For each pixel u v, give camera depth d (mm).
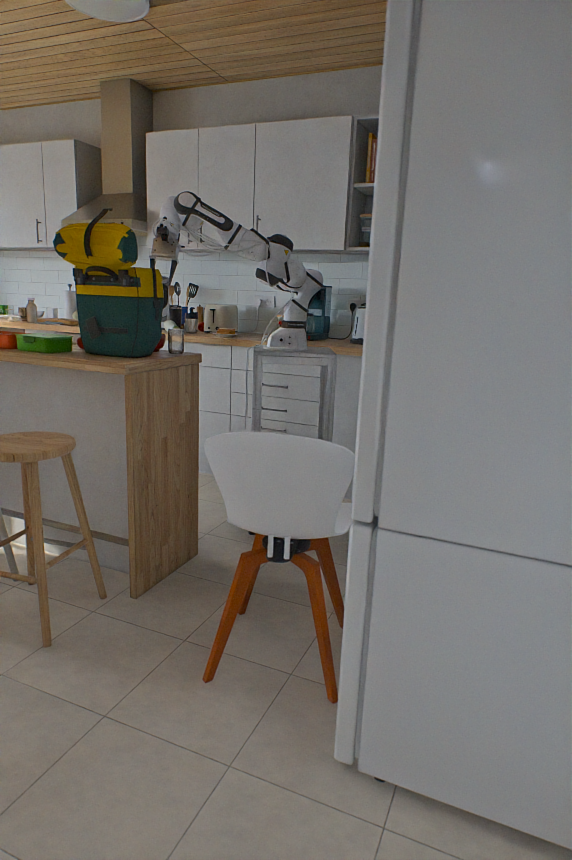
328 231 3307
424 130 1048
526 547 1122
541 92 964
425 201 1071
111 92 3781
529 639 1156
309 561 1694
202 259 4029
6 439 1950
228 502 1652
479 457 1124
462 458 1138
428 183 1063
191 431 2399
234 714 1609
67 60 3466
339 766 1445
